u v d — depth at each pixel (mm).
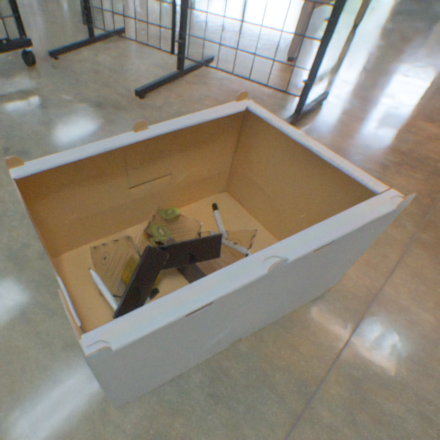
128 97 1197
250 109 618
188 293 353
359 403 512
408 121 1056
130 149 593
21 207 820
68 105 1165
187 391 528
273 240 731
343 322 602
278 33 1613
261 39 1563
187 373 547
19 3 2047
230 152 739
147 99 1185
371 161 920
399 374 540
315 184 575
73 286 660
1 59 1455
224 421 499
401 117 1073
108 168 601
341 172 519
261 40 1554
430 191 834
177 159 672
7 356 571
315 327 597
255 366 553
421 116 1075
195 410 510
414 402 512
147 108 1141
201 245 590
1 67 1397
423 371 543
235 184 792
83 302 636
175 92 1217
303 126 1047
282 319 608
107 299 589
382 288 648
